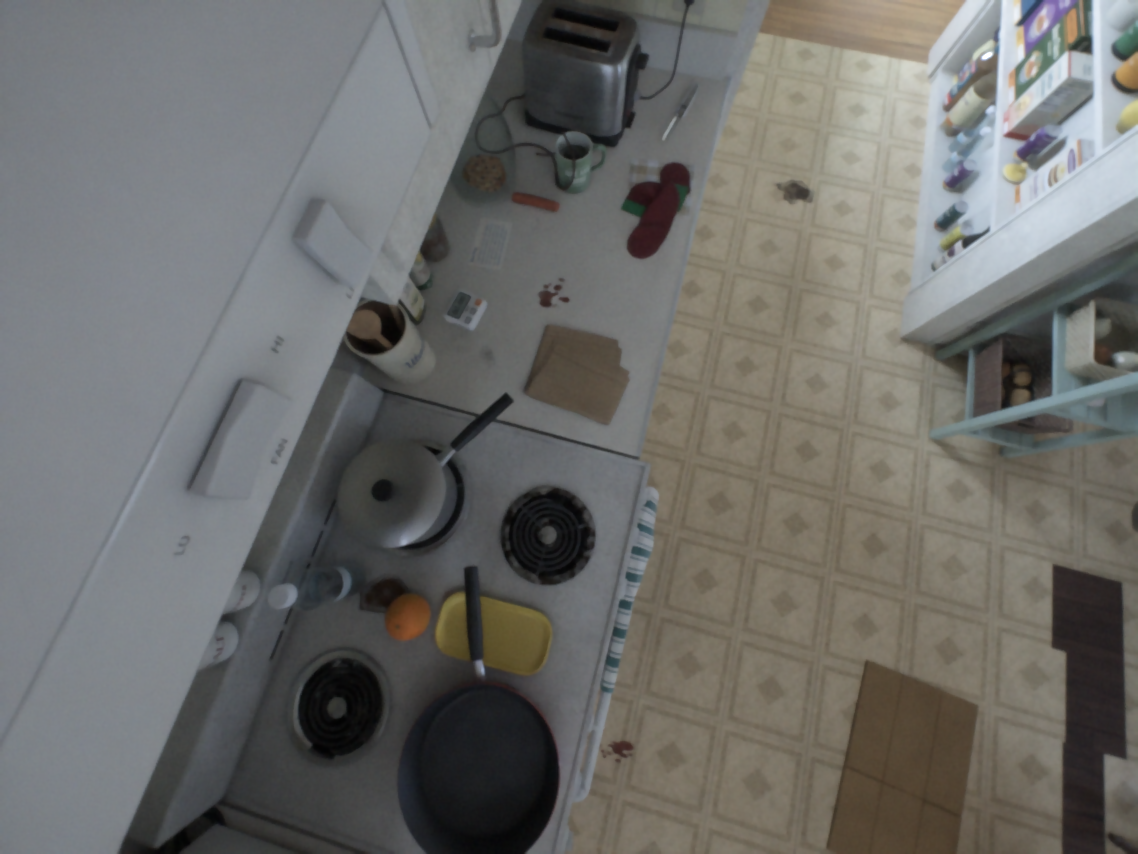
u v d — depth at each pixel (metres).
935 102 2.145
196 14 0.118
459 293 0.938
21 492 0.096
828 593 1.656
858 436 1.802
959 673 1.584
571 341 0.925
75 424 0.102
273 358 0.139
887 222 2.049
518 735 0.739
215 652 0.638
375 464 0.749
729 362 1.888
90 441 0.103
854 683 1.580
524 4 1.057
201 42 0.118
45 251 0.100
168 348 0.111
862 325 1.923
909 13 2.366
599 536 0.834
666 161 1.044
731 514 1.731
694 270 1.999
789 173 2.122
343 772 0.744
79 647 0.104
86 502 0.102
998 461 1.770
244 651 0.693
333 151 0.141
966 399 1.835
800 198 2.086
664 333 0.935
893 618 1.632
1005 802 1.487
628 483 0.858
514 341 0.934
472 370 0.919
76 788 0.112
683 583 1.670
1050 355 1.645
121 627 0.113
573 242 0.992
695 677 1.591
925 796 1.487
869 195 2.086
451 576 0.819
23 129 0.099
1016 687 1.571
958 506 1.728
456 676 0.778
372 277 0.401
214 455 0.122
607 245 0.989
